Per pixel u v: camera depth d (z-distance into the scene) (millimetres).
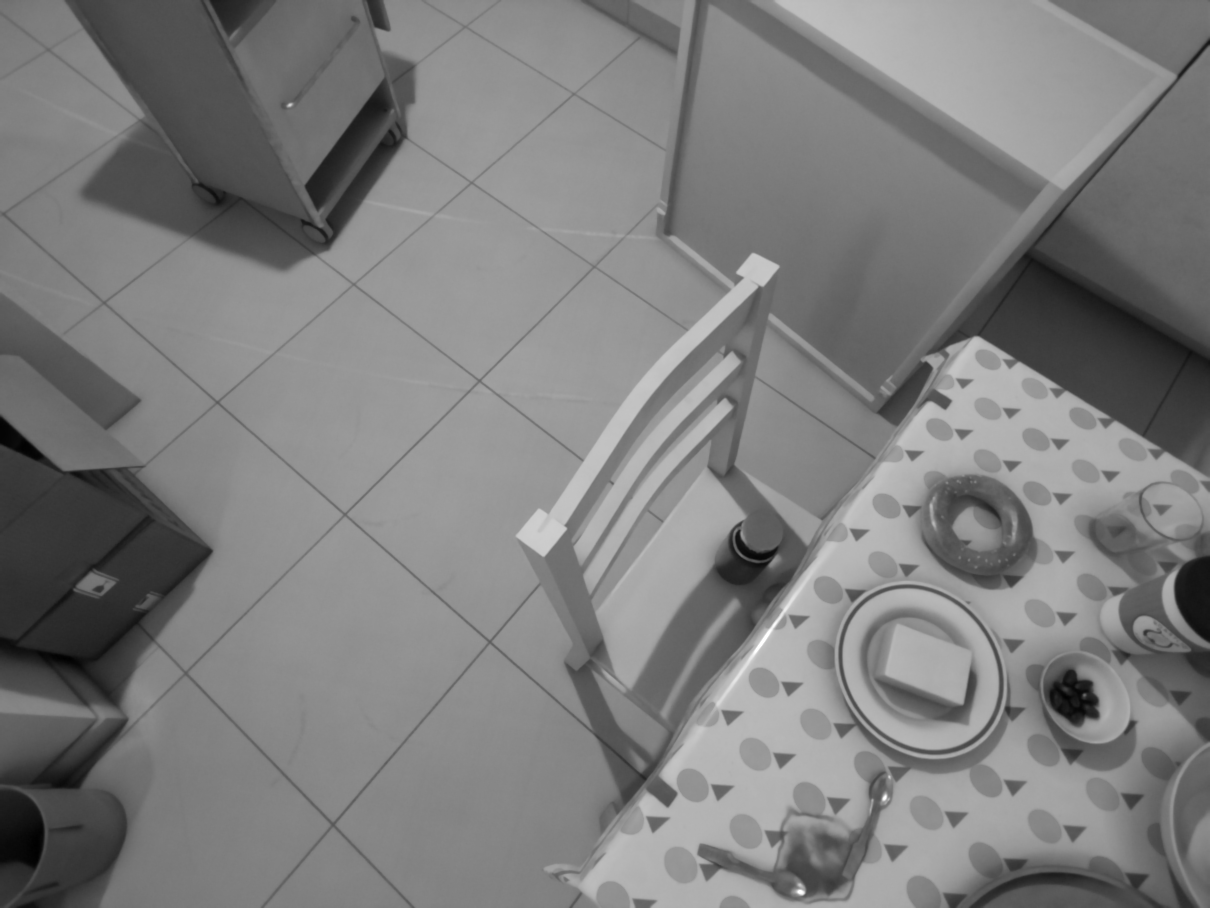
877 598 815
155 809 1402
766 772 758
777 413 1758
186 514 1634
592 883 717
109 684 1490
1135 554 857
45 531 1198
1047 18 1202
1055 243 1782
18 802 1295
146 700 1479
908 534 862
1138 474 898
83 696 1411
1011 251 1190
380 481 1673
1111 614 804
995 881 707
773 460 1710
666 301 1879
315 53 1602
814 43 1205
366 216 1970
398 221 1965
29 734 1259
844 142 1315
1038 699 792
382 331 1829
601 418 1745
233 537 1615
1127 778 762
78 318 1829
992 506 866
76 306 1843
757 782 754
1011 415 926
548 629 1548
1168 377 1816
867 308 1562
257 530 1623
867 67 1162
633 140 2094
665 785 751
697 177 1695
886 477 890
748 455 1713
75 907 1337
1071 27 1195
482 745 1457
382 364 1792
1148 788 759
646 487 928
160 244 1922
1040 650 812
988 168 1142
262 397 1751
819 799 749
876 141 1263
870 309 1557
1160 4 1318
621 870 721
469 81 2173
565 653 1529
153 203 1975
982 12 1205
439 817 1405
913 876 724
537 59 2214
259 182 1772
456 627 1547
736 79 1406
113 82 2147
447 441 1715
